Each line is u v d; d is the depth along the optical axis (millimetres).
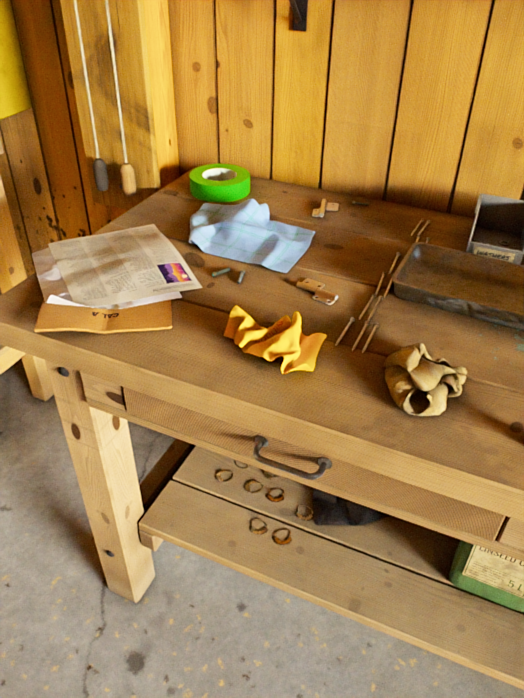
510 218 1190
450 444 738
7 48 1480
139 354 874
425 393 801
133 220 1233
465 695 1297
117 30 1200
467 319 959
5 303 978
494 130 1159
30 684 1303
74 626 1412
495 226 1212
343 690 1305
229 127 1399
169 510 1358
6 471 1792
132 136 1332
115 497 1213
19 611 1439
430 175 1263
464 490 714
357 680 1323
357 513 1342
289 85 1282
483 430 758
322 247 1148
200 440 947
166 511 1356
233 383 825
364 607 1176
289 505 1374
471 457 721
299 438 786
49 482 1762
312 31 1198
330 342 904
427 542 1298
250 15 1232
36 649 1366
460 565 1178
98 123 1351
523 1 1020
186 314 959
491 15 1054
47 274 1045
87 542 1600
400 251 1141
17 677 1314
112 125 1338
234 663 1350
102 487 1194
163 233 1187
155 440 1906
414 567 1249
